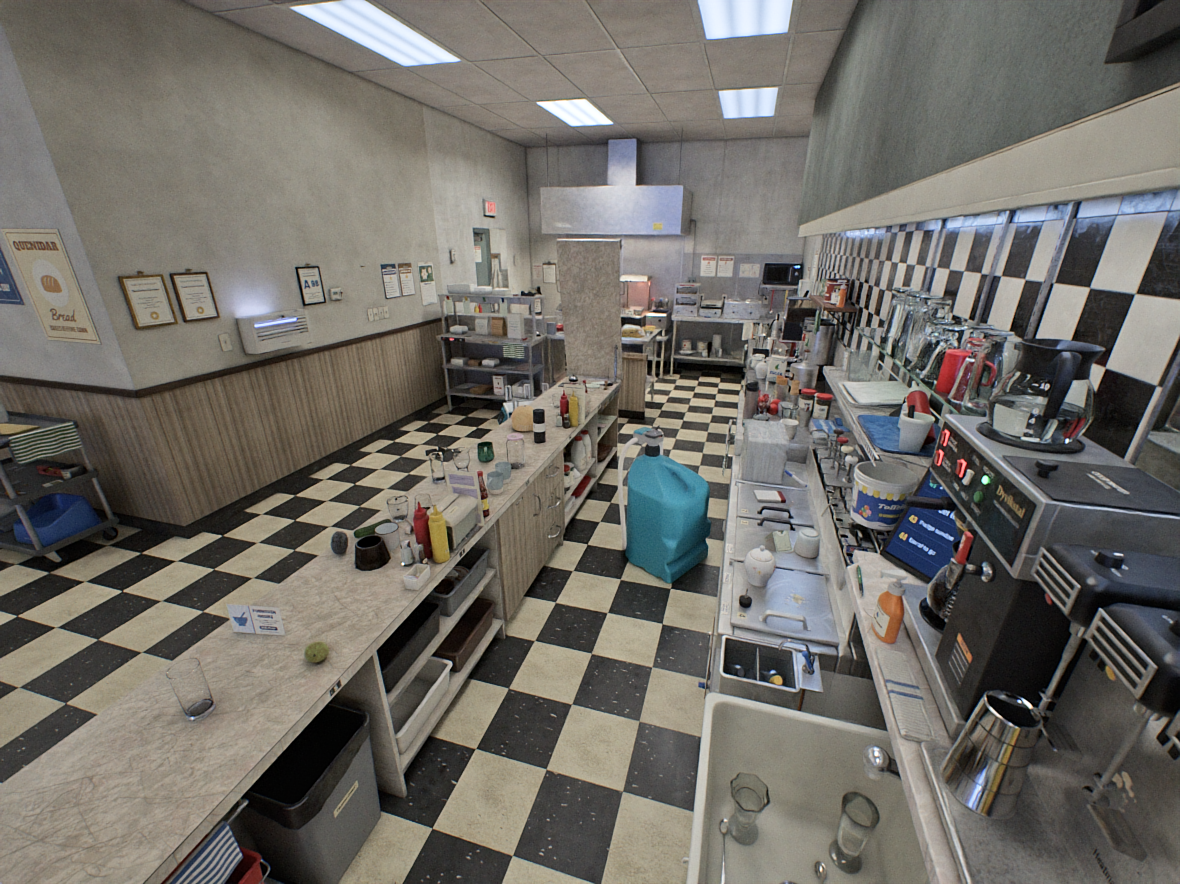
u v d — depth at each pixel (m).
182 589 2.884
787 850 1.261
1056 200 0.738
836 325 3.888
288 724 1.251
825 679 1.475
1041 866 0.700
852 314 3.362
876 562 1.400
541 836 1.706
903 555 1.370
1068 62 0.759
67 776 1.125
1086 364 0.837
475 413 5.869
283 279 3.831
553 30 3.331
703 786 1.089
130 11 2.743
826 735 1.244
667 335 7.409
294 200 3.846
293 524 3.551
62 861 0.972
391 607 1.653
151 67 2.865
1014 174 0.881
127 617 2.667
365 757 1.611
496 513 2.244
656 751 1.995
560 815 1.769
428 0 2.934
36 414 3.313
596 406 3.693
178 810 1.061
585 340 4.269
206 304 3.297
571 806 1.798
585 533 3.480
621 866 1.626
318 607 1.650
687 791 1.851
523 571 2.647
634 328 5.558
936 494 1.337
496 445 2.970
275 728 1.241
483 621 2.310
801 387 3.480
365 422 4.859
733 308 6.997
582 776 1.899
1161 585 0.590
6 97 2.437
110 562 3.115
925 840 0.753
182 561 3.133
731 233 7.159
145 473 3.232
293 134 3.775
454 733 2.059
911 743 0.892
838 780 1.273
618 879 1.593
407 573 1.749
